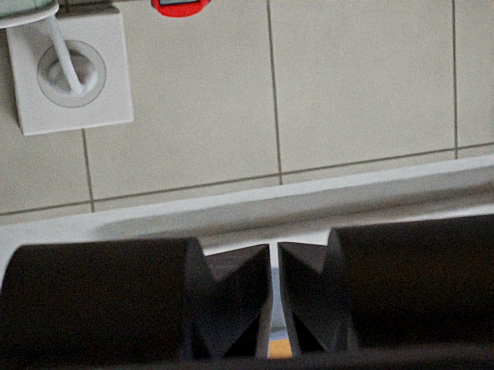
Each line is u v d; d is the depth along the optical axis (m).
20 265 0.116
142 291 0.112
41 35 0.793
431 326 0.110
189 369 0.072
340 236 0.115
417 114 0.899
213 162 0.870
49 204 0.849
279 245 0.182
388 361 0.071
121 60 0.811
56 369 0.106
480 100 0.909
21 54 0.793
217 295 0.132
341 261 0.114
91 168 0.848
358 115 0.887
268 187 0.897
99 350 0.110
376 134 0.896
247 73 0.856
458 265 0.112
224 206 0.892
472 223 0.116
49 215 0.851
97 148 0.845
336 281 0.119
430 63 0.889
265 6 0.844
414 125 0.901
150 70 0.838
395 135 0.900
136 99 0.841
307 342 0.164
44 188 0.844
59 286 0.113
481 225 0.115
